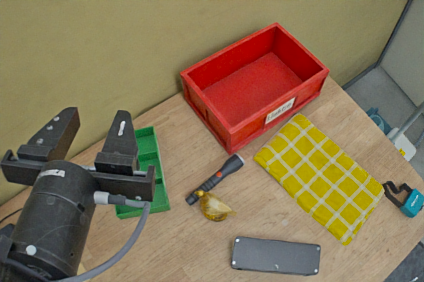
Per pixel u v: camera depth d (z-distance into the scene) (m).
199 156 0.801
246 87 0.869
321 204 0.727
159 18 0.649
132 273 0.679
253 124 0.745
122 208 0.744
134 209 0.743
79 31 0.550
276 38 0.863
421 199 0.684
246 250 0.655
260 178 0.770
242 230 0.717
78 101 0.689
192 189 0.764
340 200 0.730
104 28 0.583
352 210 0.715
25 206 0.222
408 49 1.685
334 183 0.749
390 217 0.706
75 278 0.171
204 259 0.690
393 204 0.720
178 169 0.788
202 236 0.714
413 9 1.491
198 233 0.717
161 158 0.802
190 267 0.683
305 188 0.746
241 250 0.656
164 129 0.837
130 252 0.701
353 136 0.809
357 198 0.728
